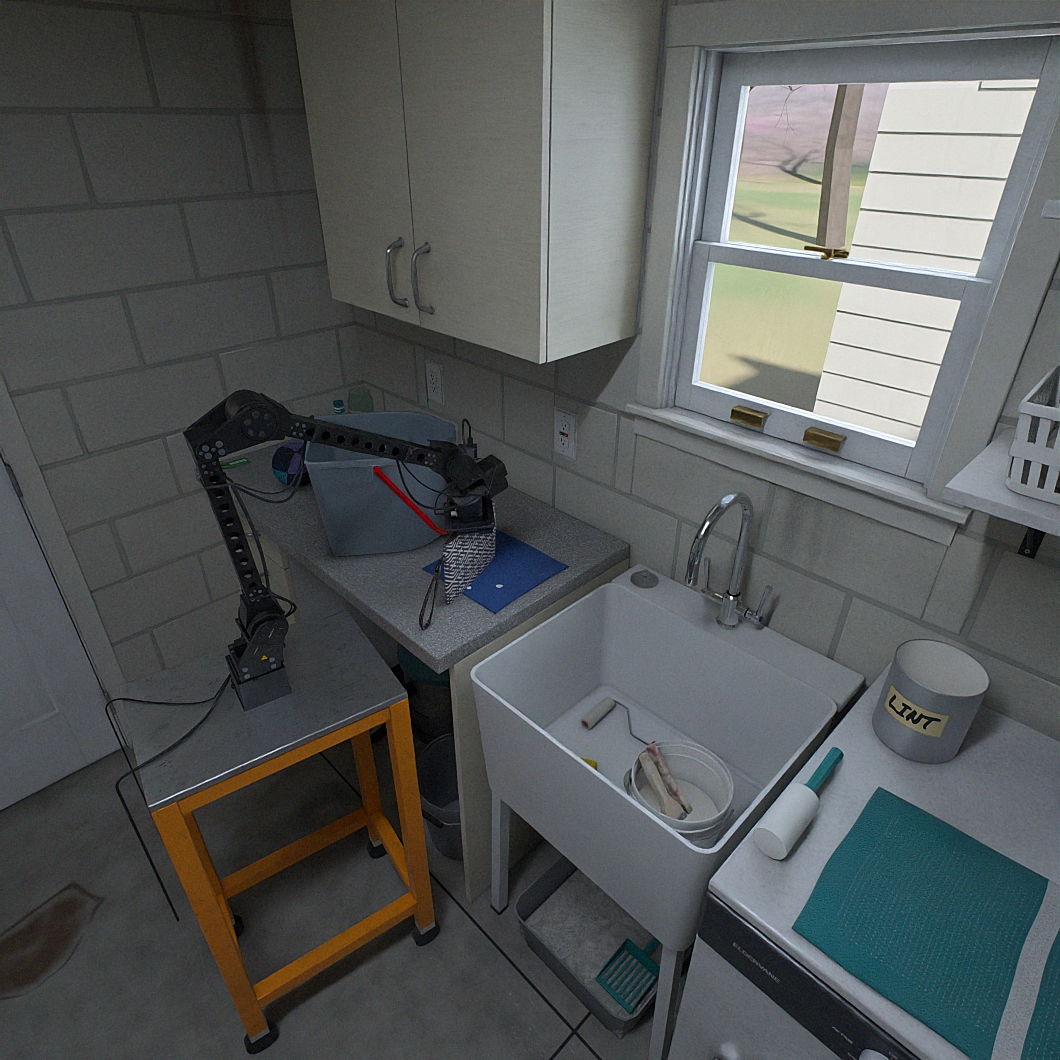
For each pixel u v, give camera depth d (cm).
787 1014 92.3
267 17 180.9
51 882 190.8
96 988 167.8
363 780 178.4
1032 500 86.5
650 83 125.1
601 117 119.8
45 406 178.0
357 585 158.6
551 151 114.8
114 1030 160.2
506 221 124.9
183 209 183.7
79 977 170.0
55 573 193.8
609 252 134.2
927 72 103.8
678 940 123.1
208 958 173.9
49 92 156.0
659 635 161.3
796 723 141.3
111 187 170.7
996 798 105.2
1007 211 103.0
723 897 92.7
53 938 177.9
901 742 111.0
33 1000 165.5
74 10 153.8
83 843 201.1
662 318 143.5
